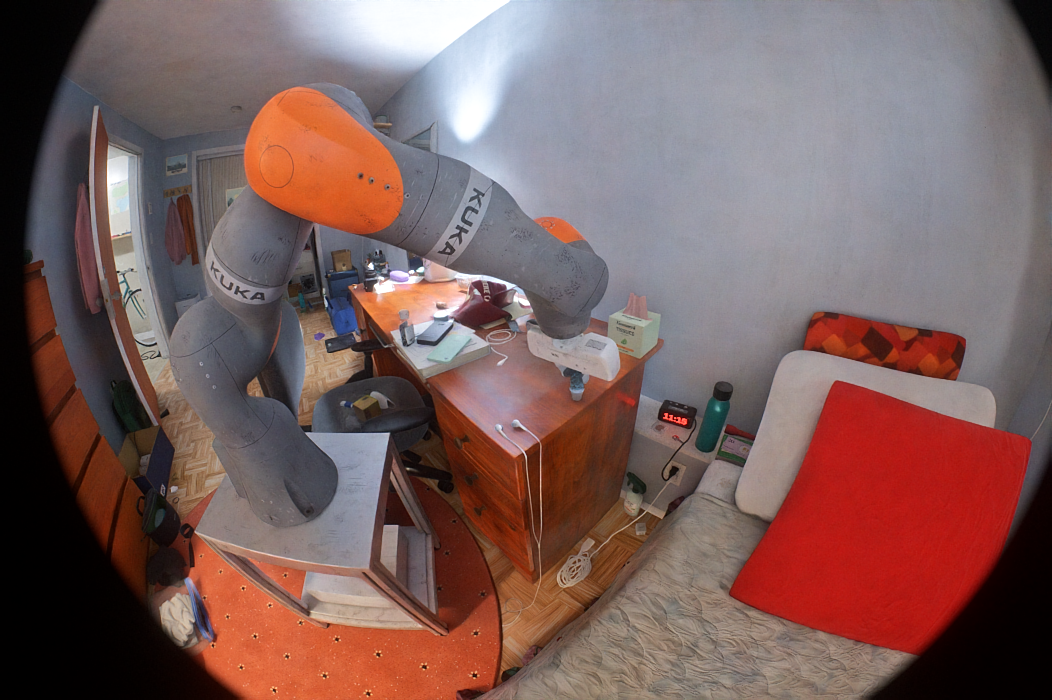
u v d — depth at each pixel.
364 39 1.330
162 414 0.770
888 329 0.461
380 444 0.595
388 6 1.065
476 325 1.011
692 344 0.948
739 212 0.774
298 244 0.309
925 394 0.303
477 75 1.473
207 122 1.521
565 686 0.175
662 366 1.043
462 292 1.383
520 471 0.512
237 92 1.322
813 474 0.353
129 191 0.875
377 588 0.309
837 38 0.433
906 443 0.246
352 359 2.025
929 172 0.355
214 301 0.294
